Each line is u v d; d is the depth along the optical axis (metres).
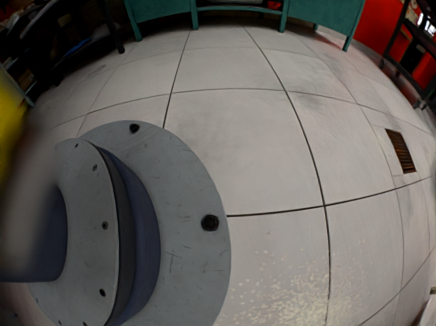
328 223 0.238
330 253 0.214
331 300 0.170
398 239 0.180
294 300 0.187
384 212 0.222
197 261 0.191
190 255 0.195
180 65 0.477
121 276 0.111
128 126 0.299
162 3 0.482
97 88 0.490
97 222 0.126
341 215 0.240
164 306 0.162
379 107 0.378
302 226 0.243
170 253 0.196
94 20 0.668
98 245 0.116
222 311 0.192
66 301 0.082
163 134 0.280
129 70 0.511
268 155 0.306
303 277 0.204
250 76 0.422
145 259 0.150
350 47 0.741
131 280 0.127
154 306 0.161
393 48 0.509
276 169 0.292
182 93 0.400
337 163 0.287
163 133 0.282
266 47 0.532
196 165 0.250
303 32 0.727
